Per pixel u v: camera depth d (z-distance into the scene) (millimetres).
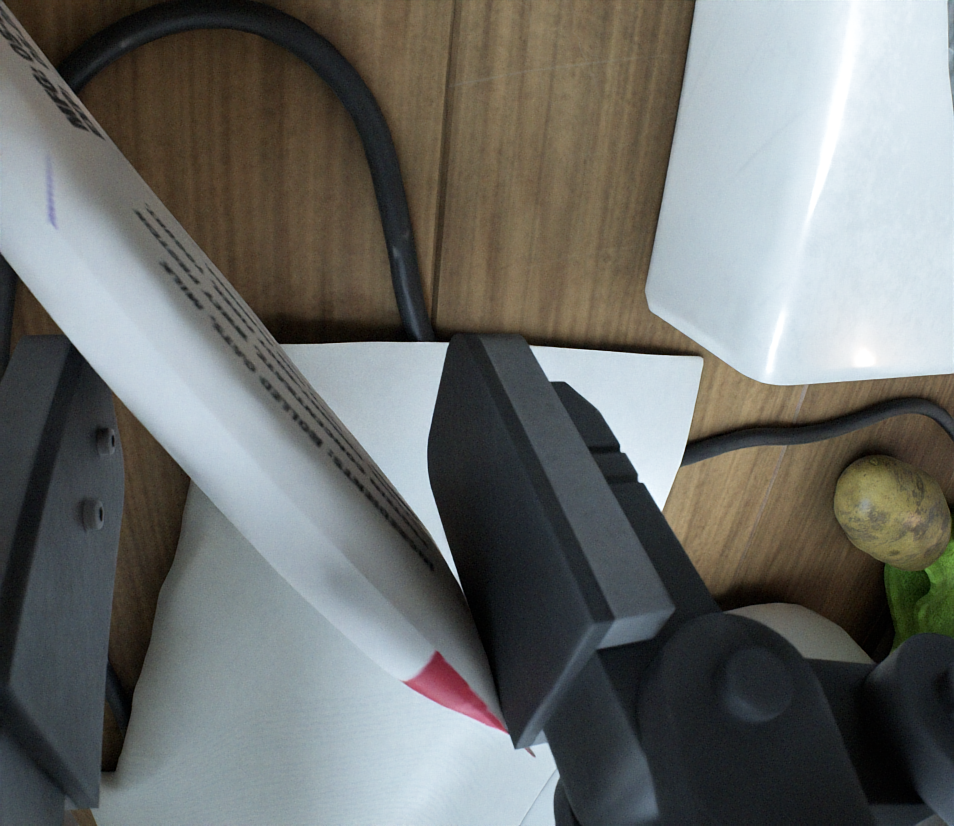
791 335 130
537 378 63
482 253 167
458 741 265
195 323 50
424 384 172
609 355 190
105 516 58
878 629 366
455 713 259
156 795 211
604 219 173
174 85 125
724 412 224
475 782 254
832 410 244
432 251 163
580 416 66
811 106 111
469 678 58
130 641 192
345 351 158
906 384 253
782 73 116
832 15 102
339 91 132
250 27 120
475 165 155
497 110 150
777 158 121
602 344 193
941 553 277
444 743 267
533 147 158
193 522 165
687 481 235
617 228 176
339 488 55
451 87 145
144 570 181
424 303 164
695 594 51
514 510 55
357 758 256
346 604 55
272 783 249
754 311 133
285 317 159
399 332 171
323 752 247
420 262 163
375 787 271
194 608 174
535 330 184
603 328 190
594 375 191
